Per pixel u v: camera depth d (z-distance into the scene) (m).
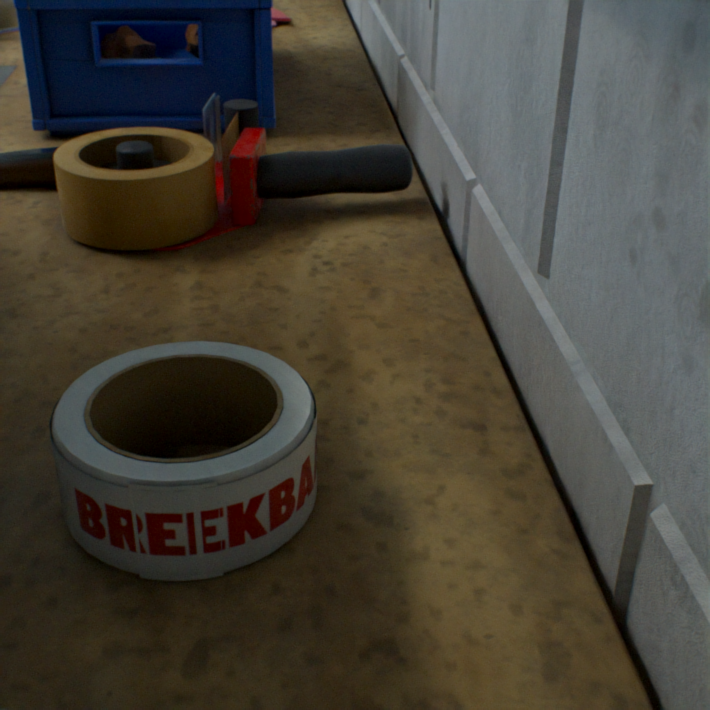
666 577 0.349
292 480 0.395
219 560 0.387
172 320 0.571
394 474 0.450
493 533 0.417
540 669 0.355
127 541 0.381
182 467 0.374
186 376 0.448
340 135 0.859
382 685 0.347
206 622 0.371
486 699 0.343
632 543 0.388
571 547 0.410
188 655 0.357
